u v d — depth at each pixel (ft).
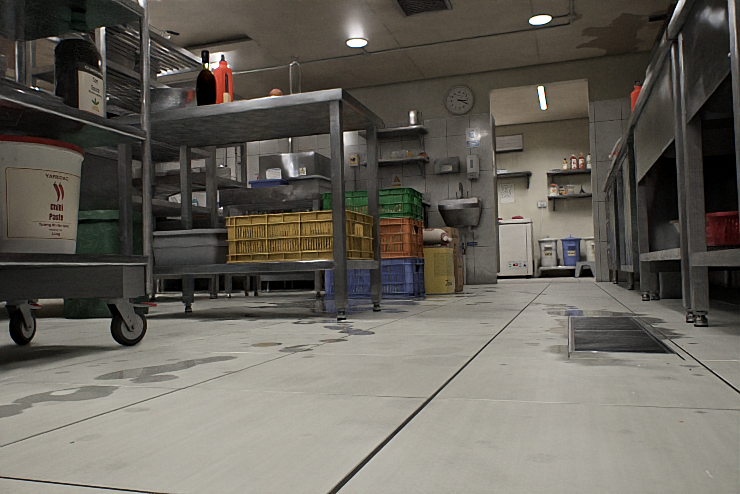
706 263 4.798
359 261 7.899
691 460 1.781
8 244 4.527
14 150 4.524
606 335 5.003
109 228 8.797
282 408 2.619
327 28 17.031
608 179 15.227
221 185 16.779
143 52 5.319
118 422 2.449
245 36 18.697
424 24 16.945
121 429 2.335
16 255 3.997
